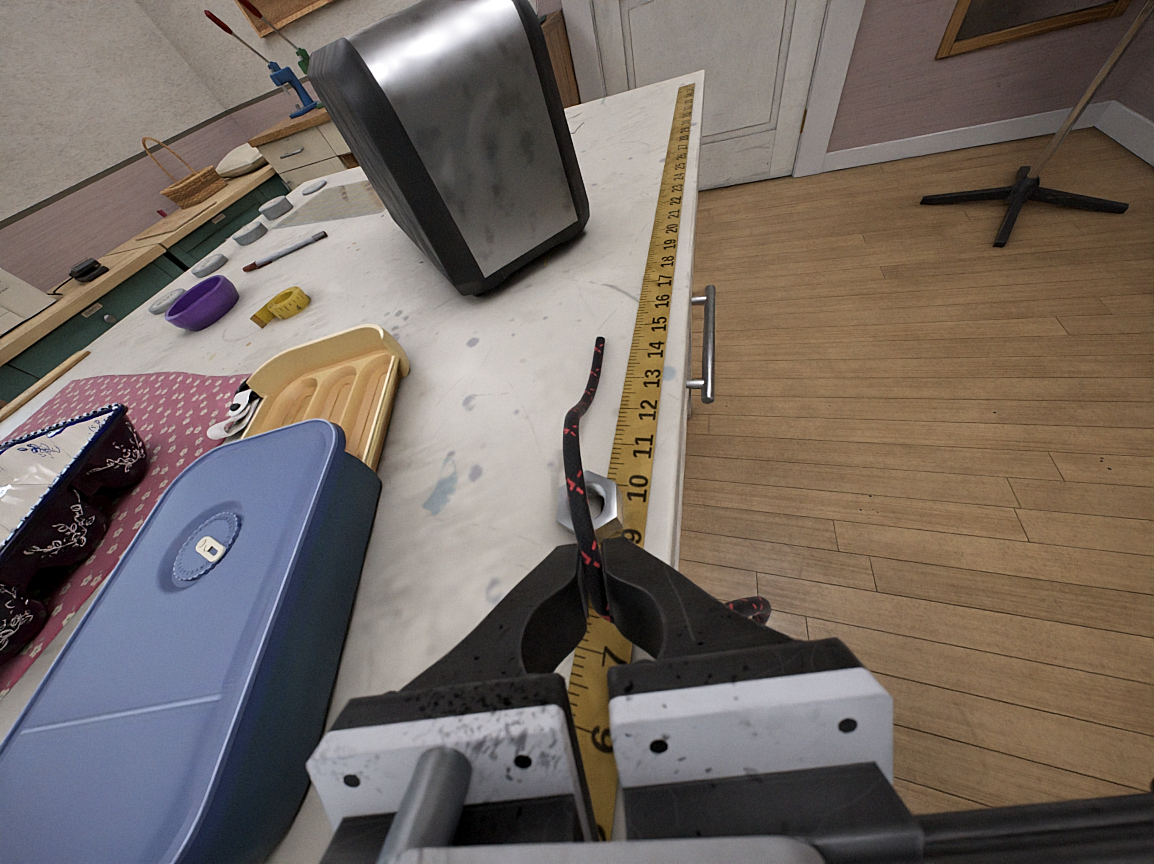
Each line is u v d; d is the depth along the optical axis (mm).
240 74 2106
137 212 1952
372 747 57
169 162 2062
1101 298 1092
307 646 156
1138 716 635
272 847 135
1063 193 1296
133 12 1916
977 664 723
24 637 230
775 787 53
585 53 1690
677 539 844
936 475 935
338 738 59
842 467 1008
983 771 645
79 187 1770
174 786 120
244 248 667
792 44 1539
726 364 1323
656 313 259
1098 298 1096
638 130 483
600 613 124
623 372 236
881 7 1407
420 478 230
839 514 942
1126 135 1415
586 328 272
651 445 198
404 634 175
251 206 1997
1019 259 1250
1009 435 944
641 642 104
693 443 1173
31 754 140
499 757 56
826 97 1636
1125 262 1139
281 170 2031
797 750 54
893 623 791
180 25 1968
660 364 230
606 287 296
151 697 142
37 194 1659
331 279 465
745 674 58
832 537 916
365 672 169
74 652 164
